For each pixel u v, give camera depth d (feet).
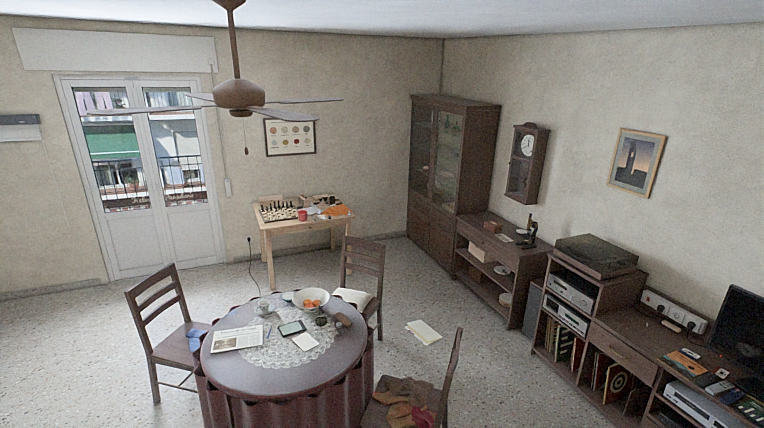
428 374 10.692
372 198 17.494
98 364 10.758
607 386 9.434
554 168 11.803
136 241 14.436
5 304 13.141
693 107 8.255
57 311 12.852
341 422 7.489
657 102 8.890
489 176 14.430
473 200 14.529
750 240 7.666
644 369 8.276
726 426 7.117
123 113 4.453
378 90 15.875
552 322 11.007
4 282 13.168
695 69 8.138
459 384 10.397
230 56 13.424
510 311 12.235
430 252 16.641
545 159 12.078
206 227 15.240
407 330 12.373
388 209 18.022
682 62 8.337
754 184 7.498
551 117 11.662
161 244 14.765
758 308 7.190
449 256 15.295
